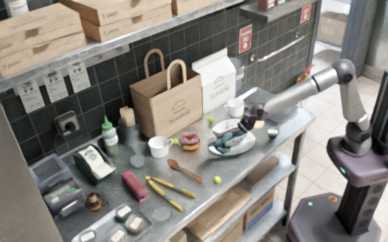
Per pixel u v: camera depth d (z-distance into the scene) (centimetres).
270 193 207.1
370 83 369.7
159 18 118.4
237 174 142.5
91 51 105.0
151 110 149.0
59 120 136.9
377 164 149.3
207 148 156.4
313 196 214.6
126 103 160.9
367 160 151.7
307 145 292.2
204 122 172.6
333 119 320.2
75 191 127.9
